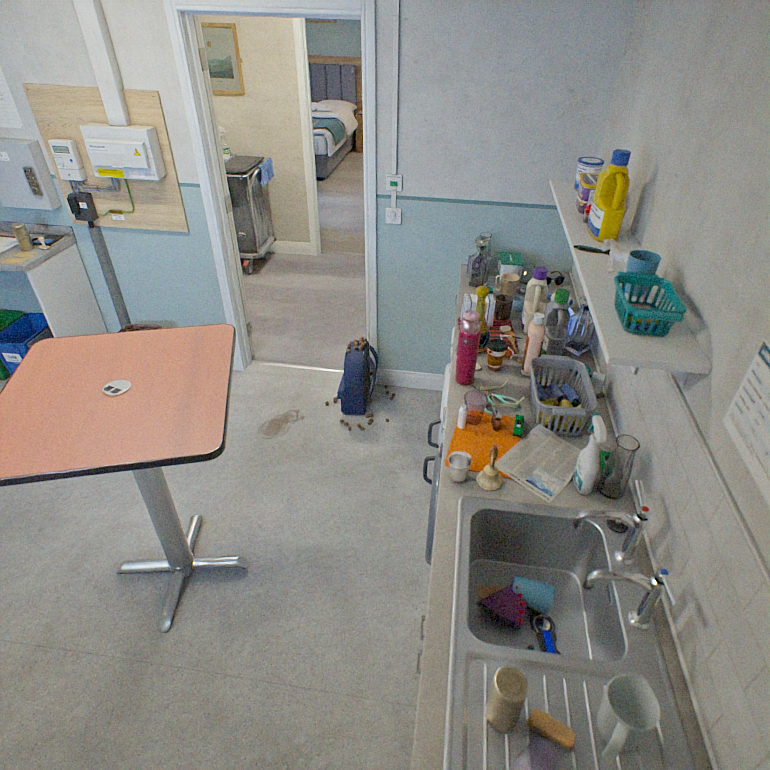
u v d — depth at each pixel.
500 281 2.777
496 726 1.107
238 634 2.181
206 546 2.519
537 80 2.420
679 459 1.353
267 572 2.413
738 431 1.108
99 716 1.936
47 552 2.482
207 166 2.872
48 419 1.673
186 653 2.116
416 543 2.551
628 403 1.777
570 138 2.539
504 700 1.036
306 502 2.744
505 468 1.718
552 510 1.586
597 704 1.164
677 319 1.269
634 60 2.121
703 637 1.158
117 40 2.580
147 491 2.039
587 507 1.600
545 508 1.591
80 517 2.645
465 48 2.388
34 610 2.255
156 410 1.716
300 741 1.877
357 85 8.233
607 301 1.499
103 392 1.787
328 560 2.469
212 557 2.407
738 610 1.038
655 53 1.876
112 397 1.766
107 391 1.781
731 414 1.141
